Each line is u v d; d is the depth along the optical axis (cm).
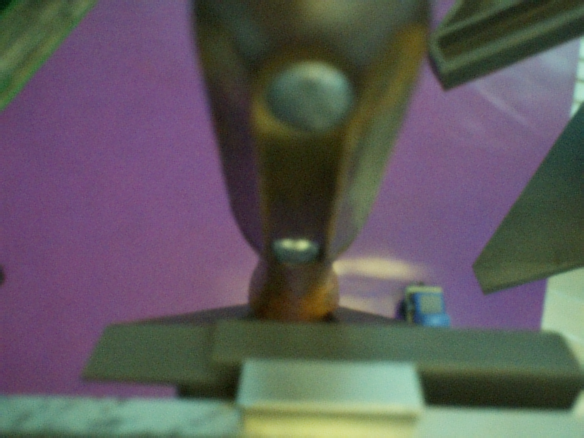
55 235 43.2
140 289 41.4
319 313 11.5
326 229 6.6
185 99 51.1
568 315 42.9
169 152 48.0
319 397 5.3
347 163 5.2
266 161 5.2
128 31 55.1
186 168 47.3
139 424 5.5
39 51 72.0
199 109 50.6
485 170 49.4
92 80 51.5
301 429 5.5
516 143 51.2
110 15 56.1
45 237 43.1
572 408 6.2
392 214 46.3
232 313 9.8
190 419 5.5
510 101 53.9
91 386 37.7
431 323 36.6
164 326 6.8
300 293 10.3
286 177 5.6
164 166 47.2
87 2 77.3
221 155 6.3
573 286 44.2
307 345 6.0
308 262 8.0
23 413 5.6
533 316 42.5
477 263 15.0
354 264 43.7
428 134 51.0
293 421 5.4
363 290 42.6
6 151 46.9
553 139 51.8
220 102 5.2
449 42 9.1
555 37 8.2
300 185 5.7
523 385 5.9
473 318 42.1
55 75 51.5
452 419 5.6
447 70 8.5
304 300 10.7
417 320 38.0
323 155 5.1
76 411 5.6
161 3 57.5
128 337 6.6
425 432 5.5
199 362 6.2
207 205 45.5
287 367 5.6
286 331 6.2
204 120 50.0
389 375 5.6
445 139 50.9
